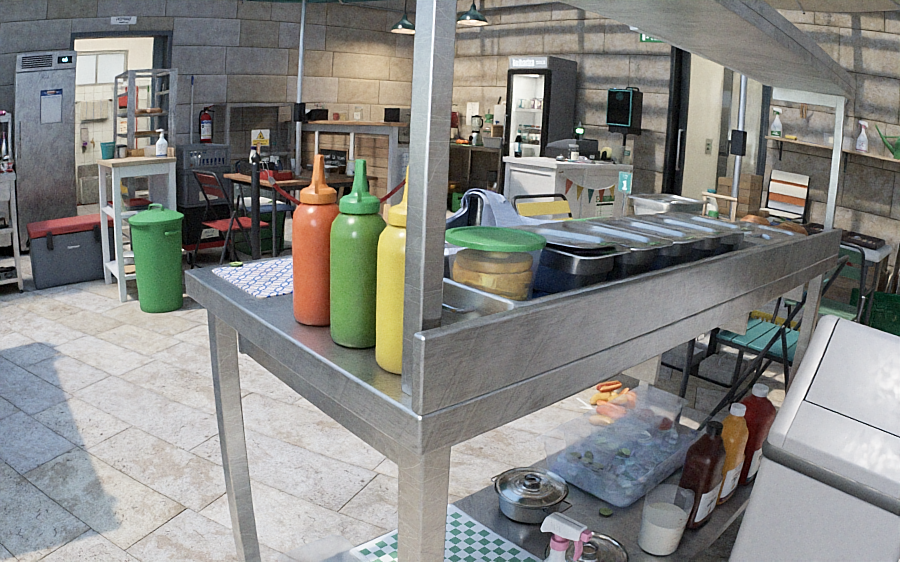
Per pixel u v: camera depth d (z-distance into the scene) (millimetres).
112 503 1687
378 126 5750
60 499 1650
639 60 5840
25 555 1362
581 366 658
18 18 4574
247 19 6338
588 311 640
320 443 2202
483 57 7439
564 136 6487
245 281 874
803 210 4750
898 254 3907
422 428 516
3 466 1750
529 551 1316
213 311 849
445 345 509
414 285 516
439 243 511
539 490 1432
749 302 993
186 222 4474
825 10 3022
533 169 4932
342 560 1253
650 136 5937
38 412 2162
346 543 1663
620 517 1443
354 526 1744
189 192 4428
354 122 5943
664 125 5790
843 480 895
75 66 4681
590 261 712
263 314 743
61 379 2483
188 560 1502
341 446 2193
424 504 582
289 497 1857
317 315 703
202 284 871
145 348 2935
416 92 476
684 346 3140
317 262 685
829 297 4321
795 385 1032
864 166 4329
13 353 2697
